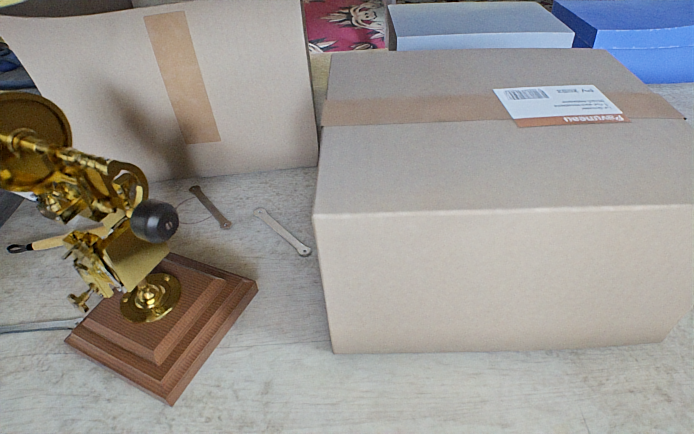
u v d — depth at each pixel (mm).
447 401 360
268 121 566
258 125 568
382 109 373
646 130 334
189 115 546
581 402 352
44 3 521
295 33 494
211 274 442
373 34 1860
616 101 371
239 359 396
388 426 346
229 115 553
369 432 343
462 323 356
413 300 334
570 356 385
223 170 610
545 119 348
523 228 279
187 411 360
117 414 358
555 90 387
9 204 1074
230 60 506
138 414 358
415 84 408
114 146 561
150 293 393
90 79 494
